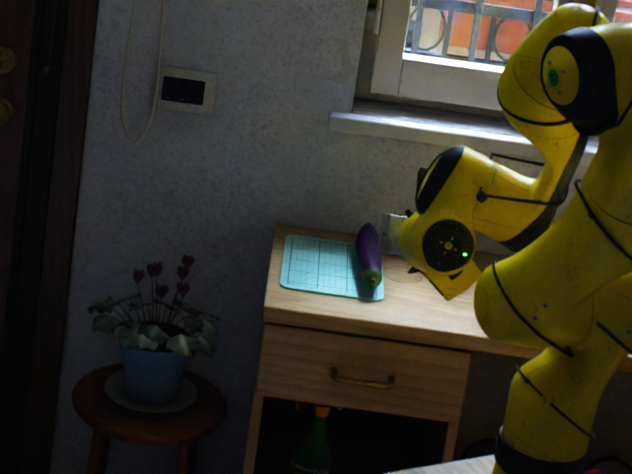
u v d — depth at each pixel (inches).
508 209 80.10
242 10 107.19
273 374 96.98
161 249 111.33
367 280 99.25
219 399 107.73
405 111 110.65
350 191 109.76
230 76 108.27
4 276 111.77
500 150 107.20
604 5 108.29
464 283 84.28
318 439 102.45
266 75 108.14
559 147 75.58
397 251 86.09
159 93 108.37
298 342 96.43
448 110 112.27
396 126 107.15
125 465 115.26
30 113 108.91
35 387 113.56
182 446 103.64
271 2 106.98
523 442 74.30
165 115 109.10
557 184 77.79
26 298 111.94
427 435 108.43
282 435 111.86
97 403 104.79
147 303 107.52
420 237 78.83
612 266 69.82
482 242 110.20
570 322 71.87
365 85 112.08
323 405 102.22
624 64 66.75
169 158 109.79
